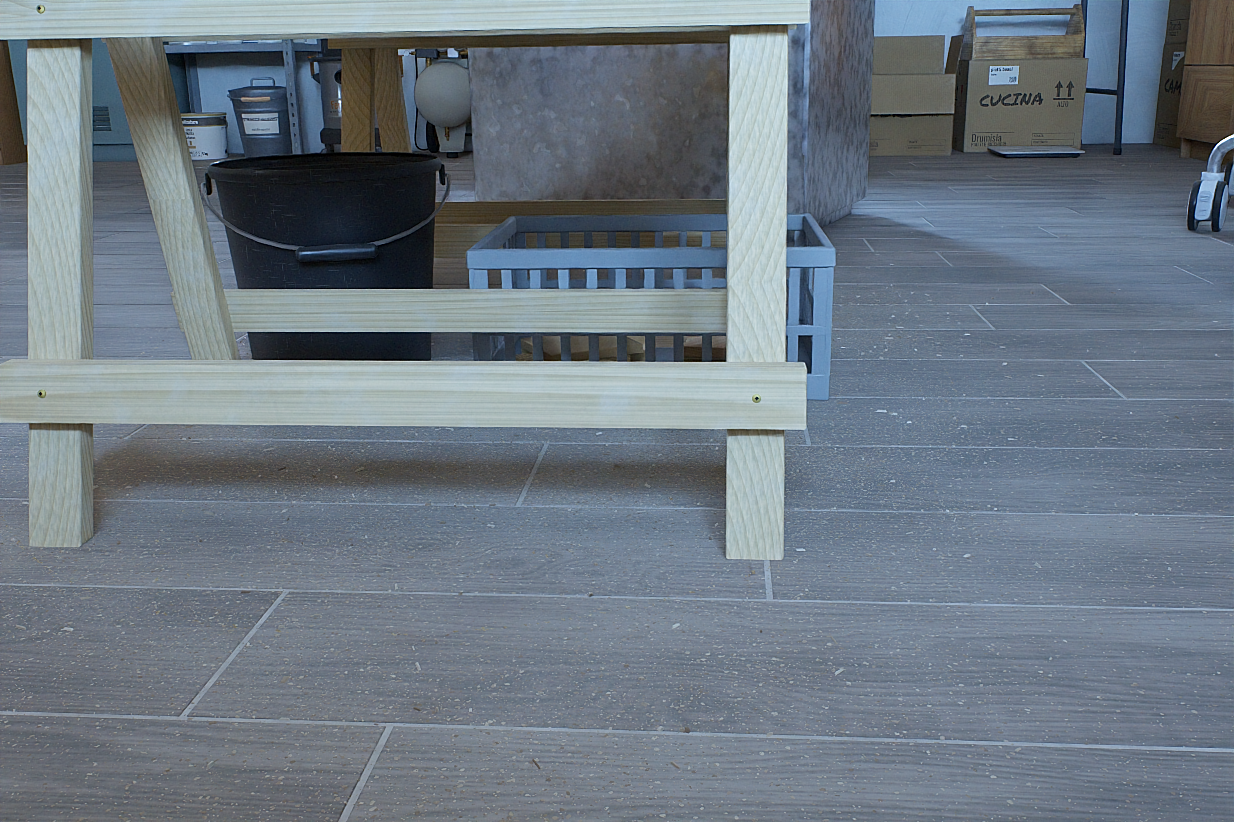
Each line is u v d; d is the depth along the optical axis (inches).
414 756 25.33
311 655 29.79
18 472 43.79
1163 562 34.34
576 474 42.55
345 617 31.81
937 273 80.71
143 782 24.60
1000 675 28.23
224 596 33.19
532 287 50.63
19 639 30.89
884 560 34.81
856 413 49.28
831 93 96.90
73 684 28.57
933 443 45.28
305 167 60.14
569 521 38.19
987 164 161.15
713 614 31.60
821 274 49.65
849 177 105.56
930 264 84.29
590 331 47.00
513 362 35.37
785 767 24.71
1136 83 192.02
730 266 34.92
